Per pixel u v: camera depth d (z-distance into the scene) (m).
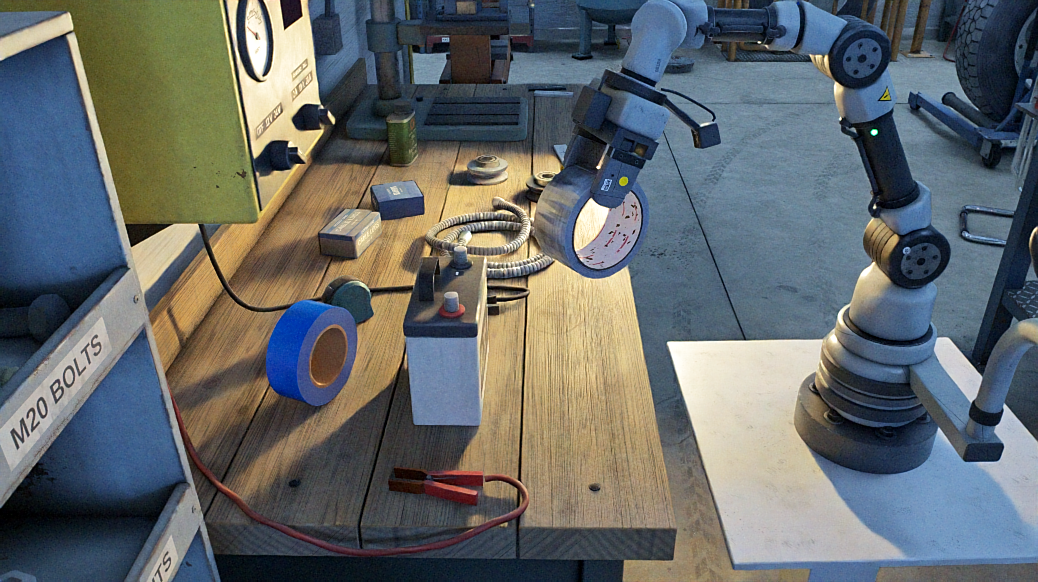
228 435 1.036
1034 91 3.430
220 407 1.087
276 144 0.896
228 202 0.857
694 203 3.920
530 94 2.364
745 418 1.135
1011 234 2.520
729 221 3.737
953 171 4.261
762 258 3.413
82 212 0.555
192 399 1.103
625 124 0.812
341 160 1.903
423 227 1.575
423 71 6.130
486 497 0.936
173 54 0.783
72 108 0.520
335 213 1.639
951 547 0.926
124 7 0.763
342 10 2.406
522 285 1.372
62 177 0.543
